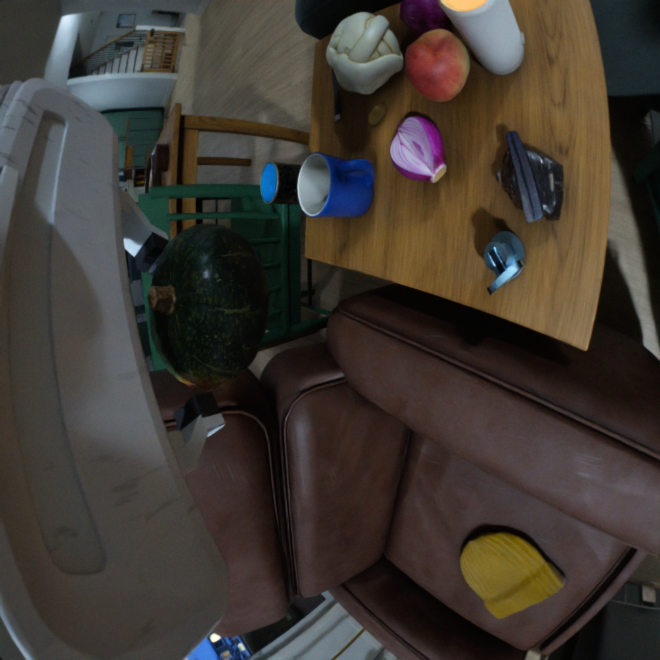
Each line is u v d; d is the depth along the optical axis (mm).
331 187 345
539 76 195
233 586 392
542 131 214
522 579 345
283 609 521
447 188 322
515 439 264
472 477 451
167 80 3678
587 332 217
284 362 477
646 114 268
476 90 259
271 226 838
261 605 453
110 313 69
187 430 102
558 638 290
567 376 249
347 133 425
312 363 471
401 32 306
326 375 456
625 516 146
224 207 2243
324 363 474
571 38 145
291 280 864
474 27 164
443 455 500
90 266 65
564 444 219
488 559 403
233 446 349
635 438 160
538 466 242
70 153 62
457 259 331
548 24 159
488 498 426
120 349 69
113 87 3073
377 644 1489
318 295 1439
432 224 348
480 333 350
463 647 439
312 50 1165
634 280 430
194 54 2825
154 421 71
